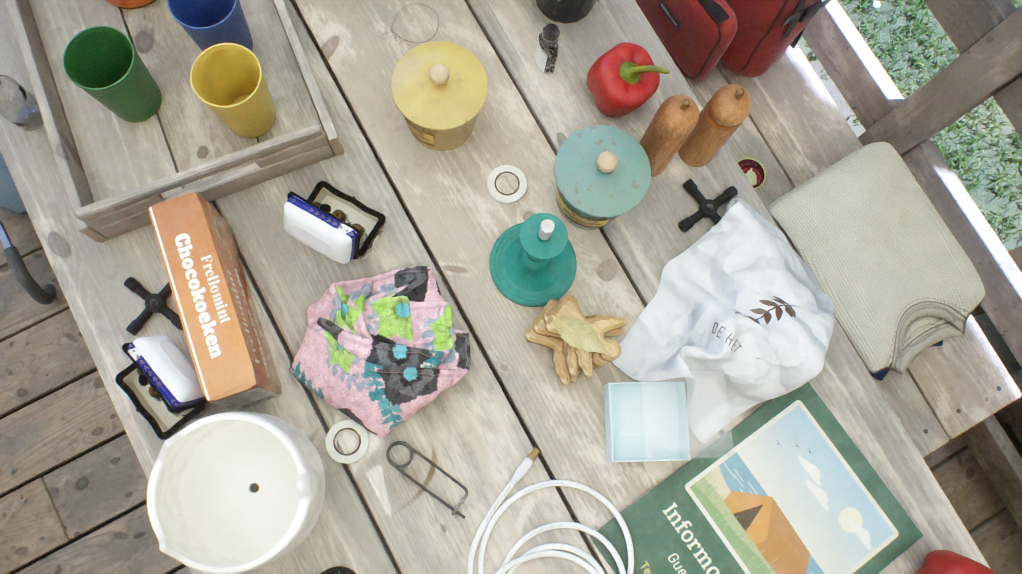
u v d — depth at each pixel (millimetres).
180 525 730
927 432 1187
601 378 864
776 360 788
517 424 847
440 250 884
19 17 860
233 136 888
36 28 900
